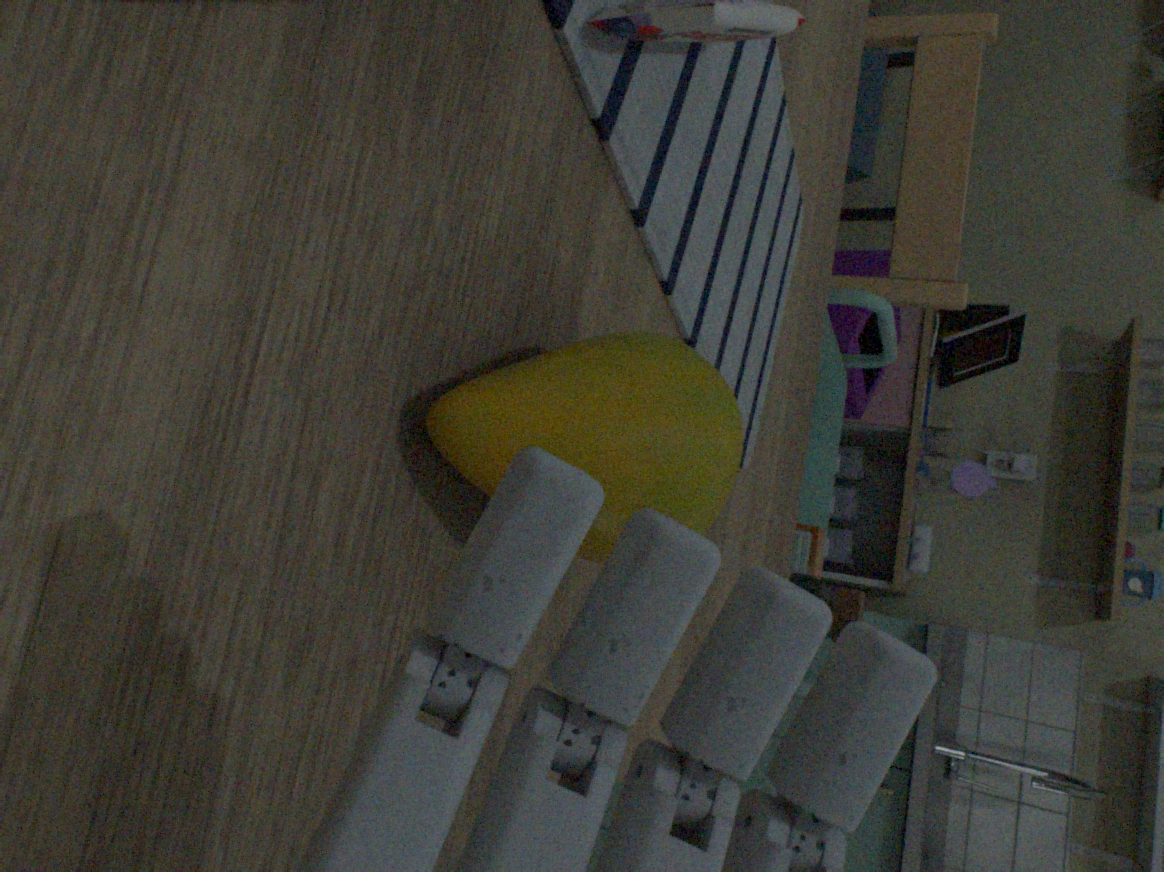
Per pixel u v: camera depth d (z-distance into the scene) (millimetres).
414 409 210
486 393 205
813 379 752
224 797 165
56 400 127
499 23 227
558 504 109
